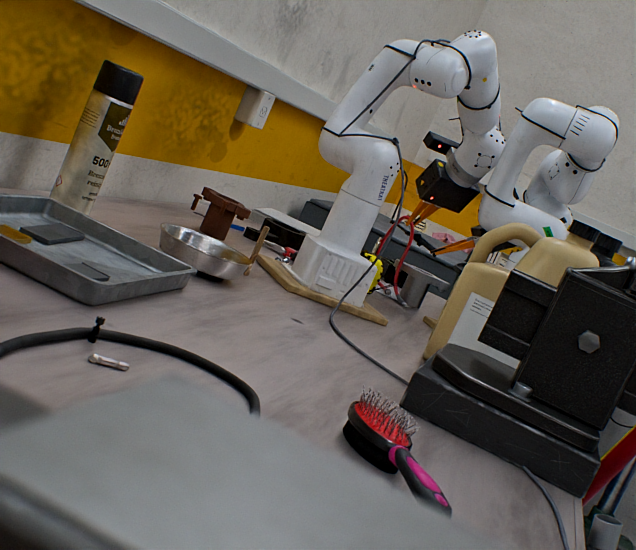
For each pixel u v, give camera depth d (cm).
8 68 134.9
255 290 152.0
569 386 120.4
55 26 140.7
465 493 97.5
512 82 447.6
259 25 210.5
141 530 11.4
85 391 79.6
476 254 155.2
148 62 171.4
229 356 108.6
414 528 15.3
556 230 184.7
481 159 191.3
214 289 139.6
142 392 15.9
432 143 199.9
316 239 172.6
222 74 203.9
